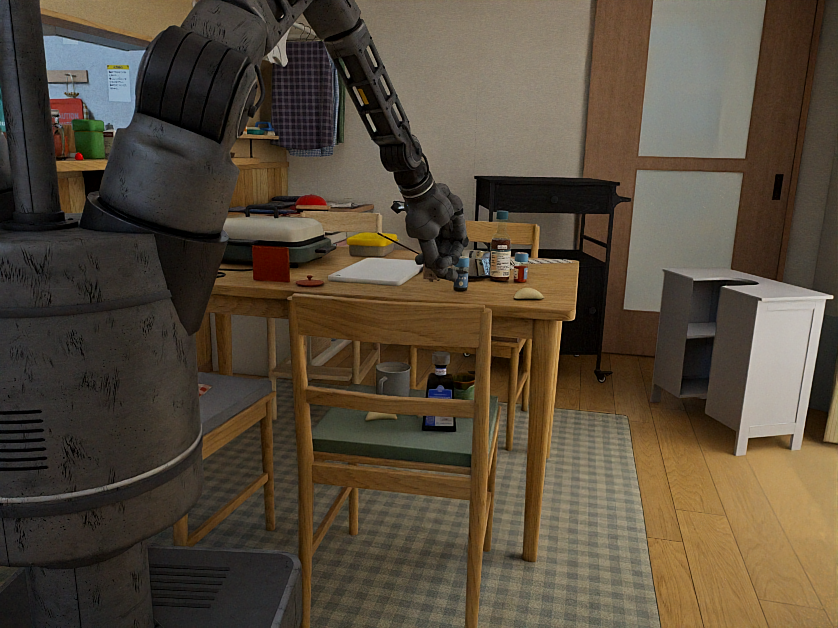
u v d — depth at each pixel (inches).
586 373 135.37
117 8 98.49
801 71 128.45
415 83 147.19
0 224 34.06
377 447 58.72
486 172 147.98
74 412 32.49
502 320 67.66
